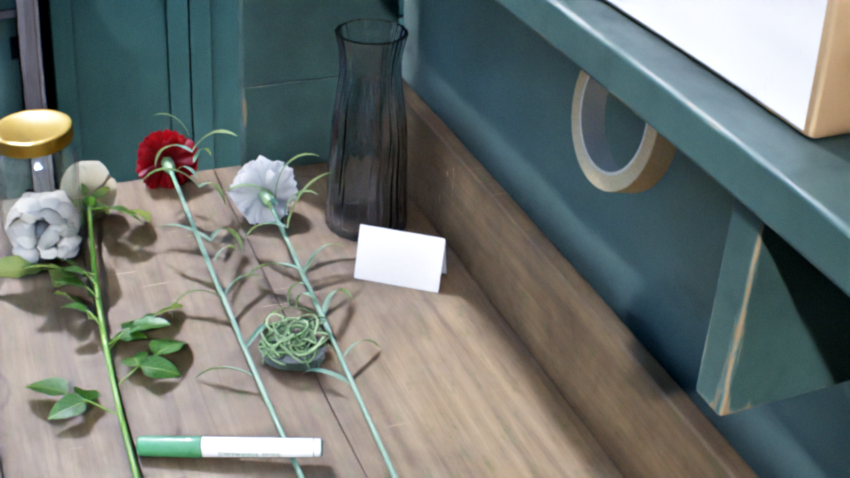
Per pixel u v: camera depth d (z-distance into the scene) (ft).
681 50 1.601
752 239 1.427
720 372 1.537
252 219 3.862
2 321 3.340
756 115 1.439
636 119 2.848
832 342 1.572
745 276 1.453
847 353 1.598
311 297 3.392
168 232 3.814
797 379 1.581
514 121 3.505
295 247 3.773
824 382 1.610
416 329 3.423
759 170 1.338
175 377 3.171
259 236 3.820
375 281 3.627
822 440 2.326
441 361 3.298
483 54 3.639
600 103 2.484
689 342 2.770
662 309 2.867
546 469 2.933
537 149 3.389
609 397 2.925
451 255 3.778
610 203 3.035
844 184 1.292
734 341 1.497
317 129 4.199
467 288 3.620
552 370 3.217
